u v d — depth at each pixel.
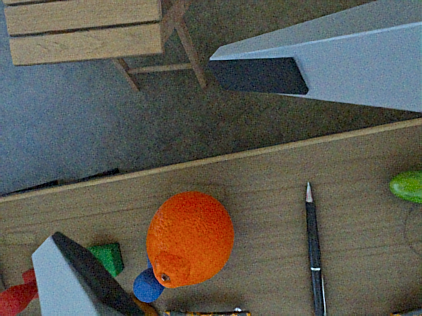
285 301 0.349
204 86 1.042
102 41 0.640
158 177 0.361
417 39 0.059
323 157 0.321
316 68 0.078
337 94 0.081
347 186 0.320
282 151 0.328
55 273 0.071
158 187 0.362
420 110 0.070
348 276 0.332
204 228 0.280
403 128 0.302
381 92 0.073
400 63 0.064
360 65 0.070
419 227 0.311
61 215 0.394
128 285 0.387
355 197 0.320
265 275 0.350
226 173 0.344
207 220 0.285
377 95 0.074
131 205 0.373
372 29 0.063
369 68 0.069
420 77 0.064
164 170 0.358
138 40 0.625
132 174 0.368
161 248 0.278
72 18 0.647
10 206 0.407
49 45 0.665
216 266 0.287
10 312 0.342
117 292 0.067
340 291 0.335
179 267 0.269
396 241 0.317
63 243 0.079
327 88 0.082
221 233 0.289
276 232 0.341
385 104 0.075
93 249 0.372
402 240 0.316
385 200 0.314
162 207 0.303
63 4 0.647
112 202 0.377
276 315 0.353
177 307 0.378
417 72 0.064
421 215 0.310
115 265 0.368
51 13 0.655
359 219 0.322
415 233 0.313
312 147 0.321
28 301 0.358
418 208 0.309
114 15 0.628
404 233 0.315
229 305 0.364
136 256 0.380
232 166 0.341
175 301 0.377
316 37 0.073
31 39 0.672
